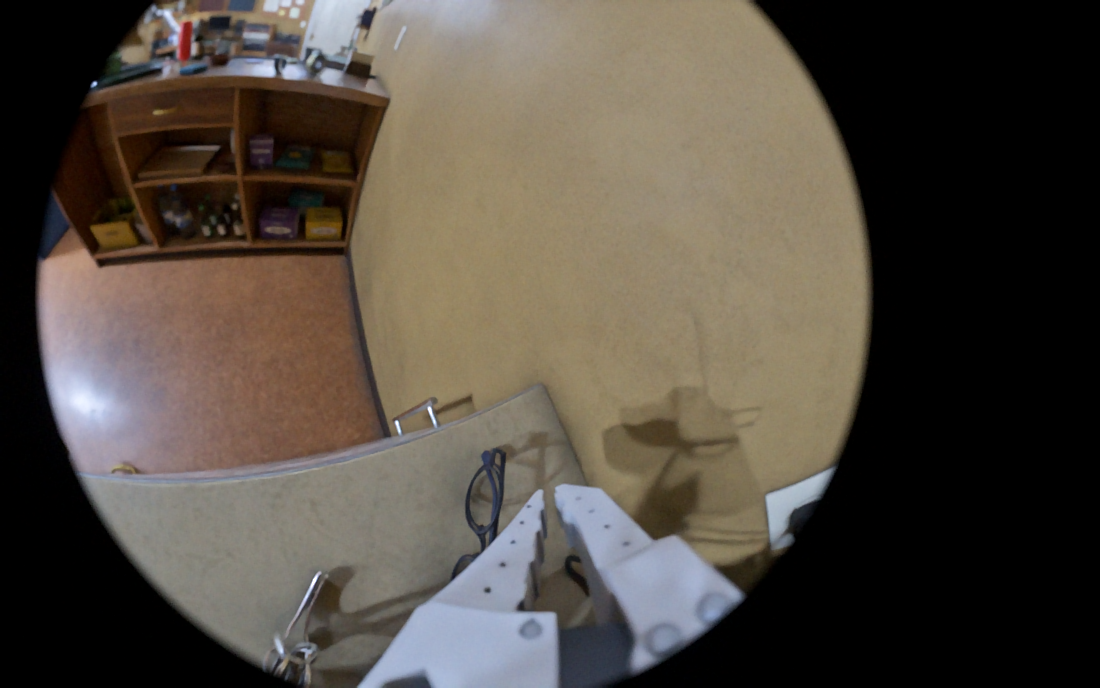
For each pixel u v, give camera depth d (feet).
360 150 3.149
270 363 2.625
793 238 0.169
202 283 2.541
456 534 0.389
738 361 0.291
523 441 0.622
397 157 1.947
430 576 0.301
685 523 0.293
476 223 1.080
